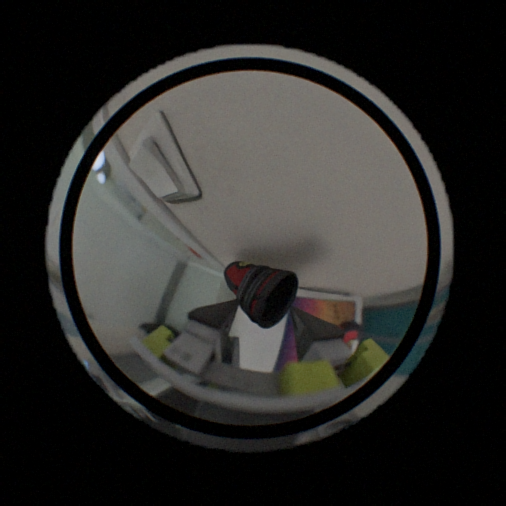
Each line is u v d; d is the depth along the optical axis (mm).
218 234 157
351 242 75
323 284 229
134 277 559
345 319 195
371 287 148
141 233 633
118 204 355
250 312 87
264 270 119
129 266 514
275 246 135
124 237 455
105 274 288
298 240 107
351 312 200
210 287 1072
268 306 105
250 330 246
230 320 68
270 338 225
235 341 225
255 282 104
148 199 95
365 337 373
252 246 157
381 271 84
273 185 61
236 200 84
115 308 318
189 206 110
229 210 99
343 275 144
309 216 73
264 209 85
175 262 1067
